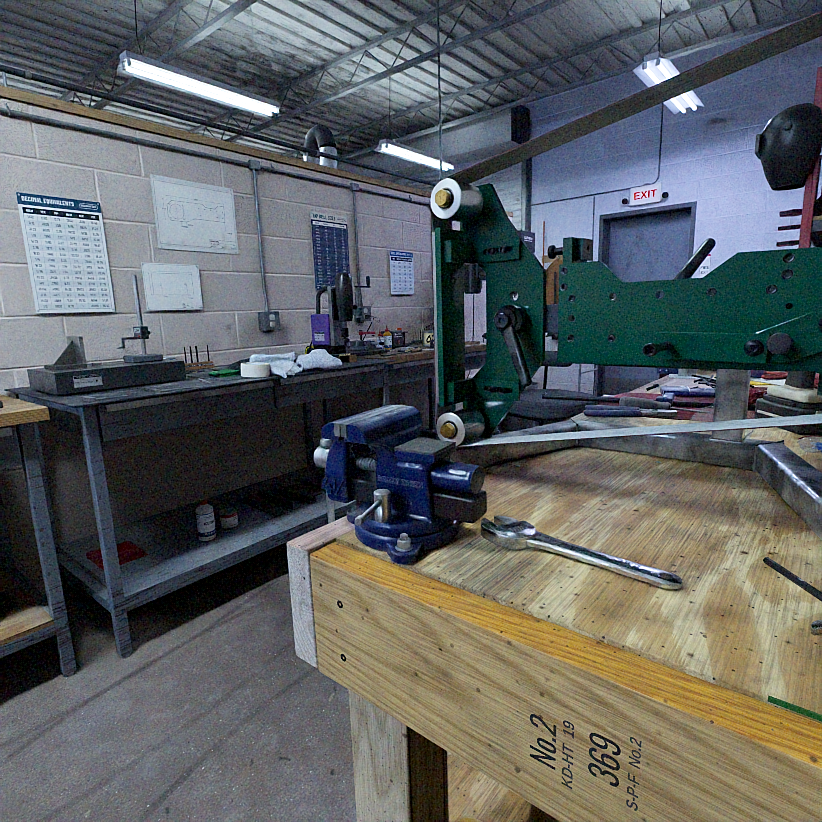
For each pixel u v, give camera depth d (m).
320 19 4.436
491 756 0.423
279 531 2.267
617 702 0.343
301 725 1.474
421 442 0.555
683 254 5.782
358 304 3.079
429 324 4.100
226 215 2.690
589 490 0.684
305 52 5.033
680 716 0.317
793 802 0.285
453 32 4.791
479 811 0.783
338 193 3.260
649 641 0.375
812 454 0.807
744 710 0.313
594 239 6.194
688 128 5.401
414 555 0.502
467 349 3.451
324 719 1.493
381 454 0.547
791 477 0.597
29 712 1.560
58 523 2.238
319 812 1.215
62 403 1.621
